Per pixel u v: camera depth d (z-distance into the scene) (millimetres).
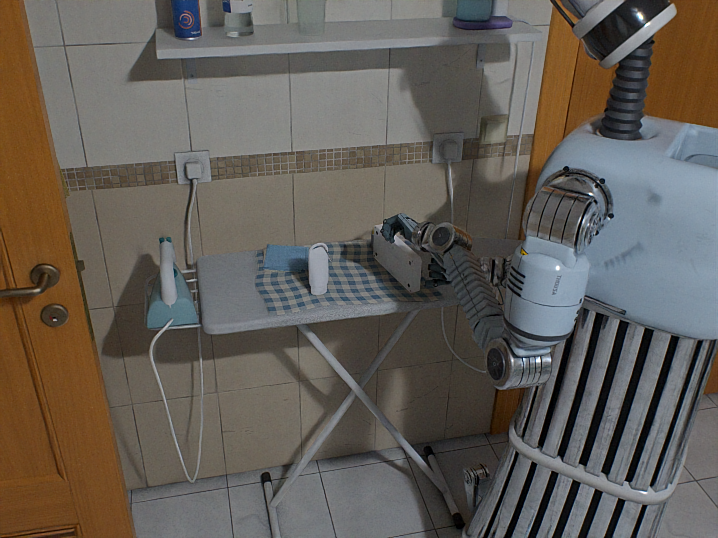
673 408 1352
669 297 1210
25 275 1386
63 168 1784
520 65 1918
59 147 1756
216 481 2401
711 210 1127
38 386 1518
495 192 2101
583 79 1987
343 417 2414
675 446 1408
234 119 1818
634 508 1496
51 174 1297
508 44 1881
